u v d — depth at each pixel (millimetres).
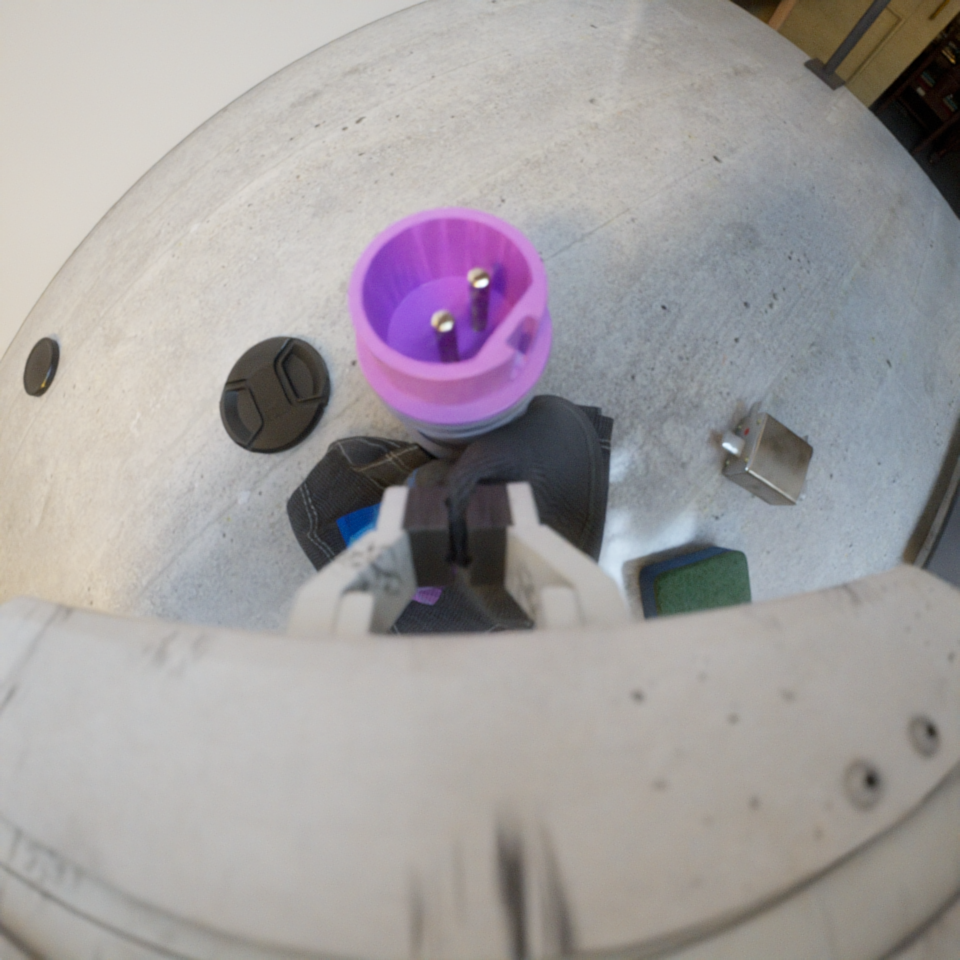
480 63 269
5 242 177
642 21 281
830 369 256
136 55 149
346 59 270
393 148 261
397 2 264
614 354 253
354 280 85
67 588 238
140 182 261
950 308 266
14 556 238
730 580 214
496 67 269
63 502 242
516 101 266
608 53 274
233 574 242
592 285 255
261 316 252
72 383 248
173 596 240
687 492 249
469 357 115
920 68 664
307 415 239
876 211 269
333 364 250
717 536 248
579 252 257
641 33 278
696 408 251
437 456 202
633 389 252
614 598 62
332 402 249
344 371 250
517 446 116
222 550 243
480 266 107
